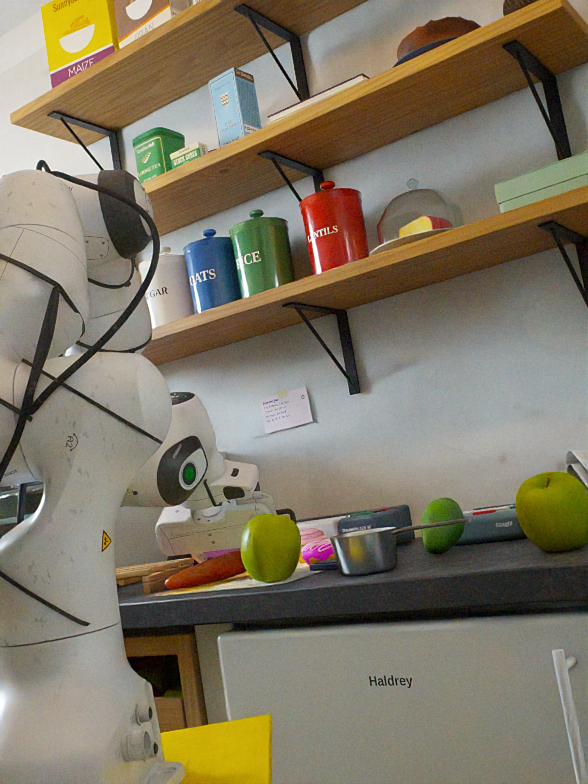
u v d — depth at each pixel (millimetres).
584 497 1053
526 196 1412
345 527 1524
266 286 1710
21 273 834
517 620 988
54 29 2117
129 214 997
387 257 1485
